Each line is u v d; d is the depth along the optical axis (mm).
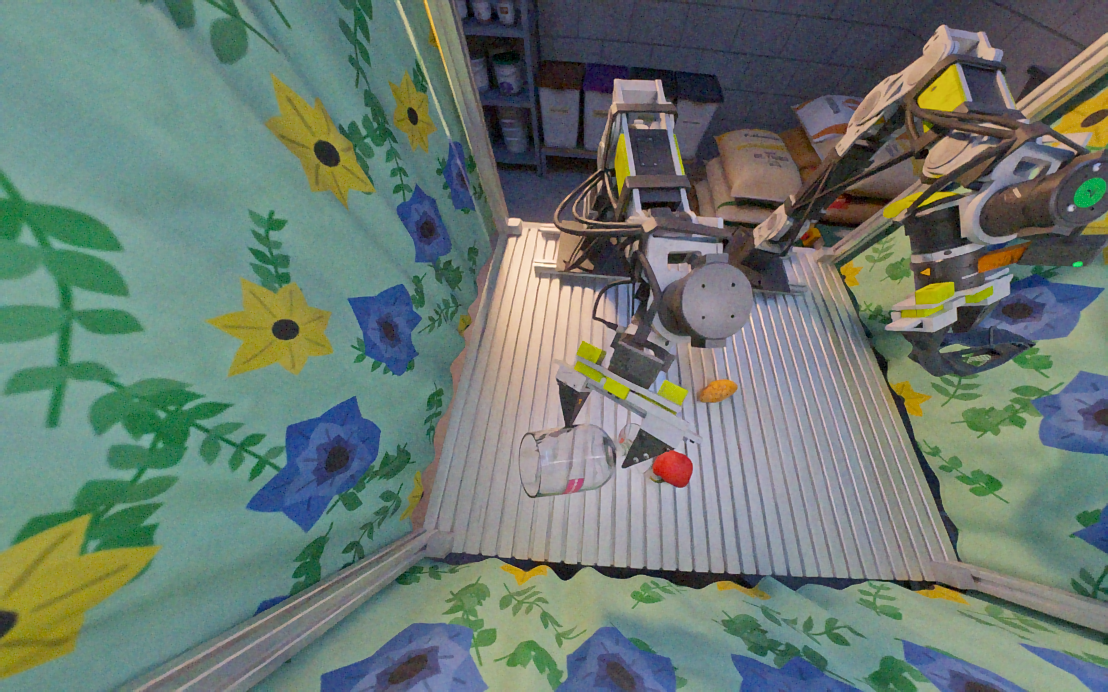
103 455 142
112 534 152
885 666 271
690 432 245
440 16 387
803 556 483
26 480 118
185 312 171
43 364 126
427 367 497
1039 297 425
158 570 167
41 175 117
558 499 516
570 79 1711
